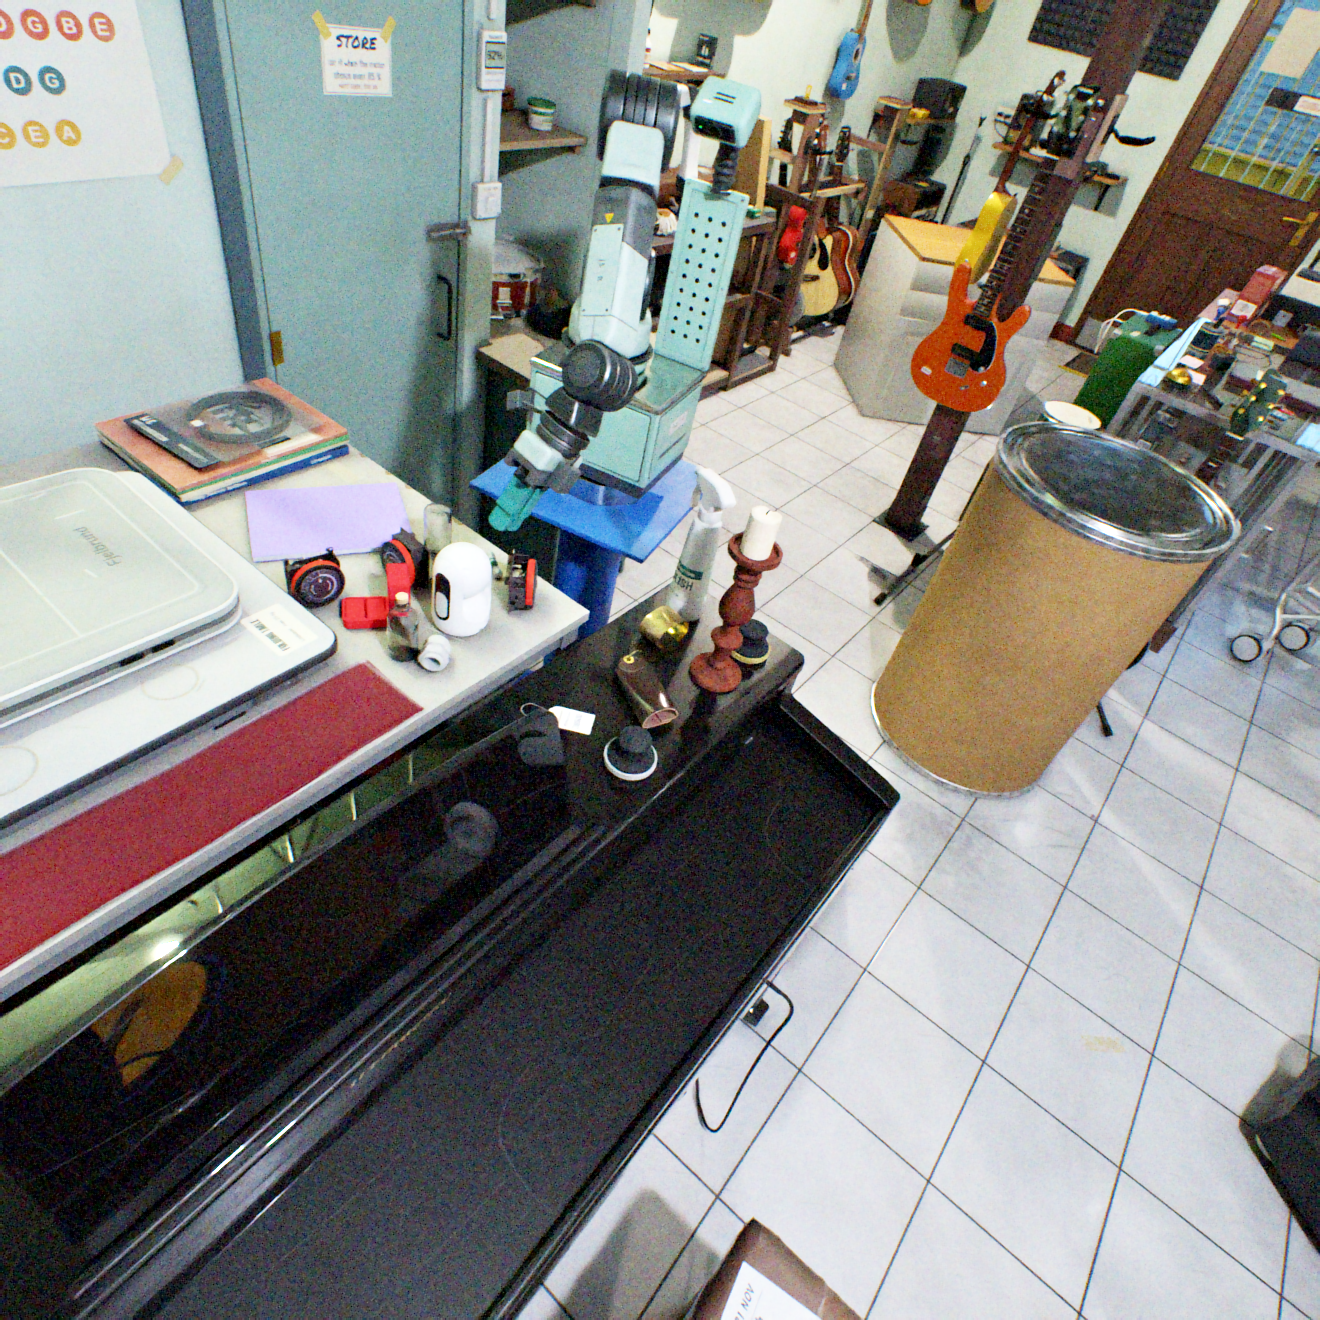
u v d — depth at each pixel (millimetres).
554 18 2125
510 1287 761
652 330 3326
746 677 1219
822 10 3976
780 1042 1774
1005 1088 1788
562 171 2316
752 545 1037
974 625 2129
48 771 844
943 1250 1543
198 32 1326
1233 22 4497
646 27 2037
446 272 1960
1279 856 2446
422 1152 819
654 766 1048
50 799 831
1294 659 3246
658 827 1143
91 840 839
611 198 977
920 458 3233
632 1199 1512
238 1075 698
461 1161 824
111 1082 610
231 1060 688
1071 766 2571
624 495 1573
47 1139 584
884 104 4904
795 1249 1501
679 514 1599
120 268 1424
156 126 1355
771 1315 1021
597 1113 887
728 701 1175
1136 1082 1852
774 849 1175
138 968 773
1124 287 5314
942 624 2230
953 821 2320
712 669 1190
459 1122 845
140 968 773
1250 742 2817
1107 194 5146
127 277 1440
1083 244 5336
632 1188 1525
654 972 1007
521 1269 777
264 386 1473
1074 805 2450
